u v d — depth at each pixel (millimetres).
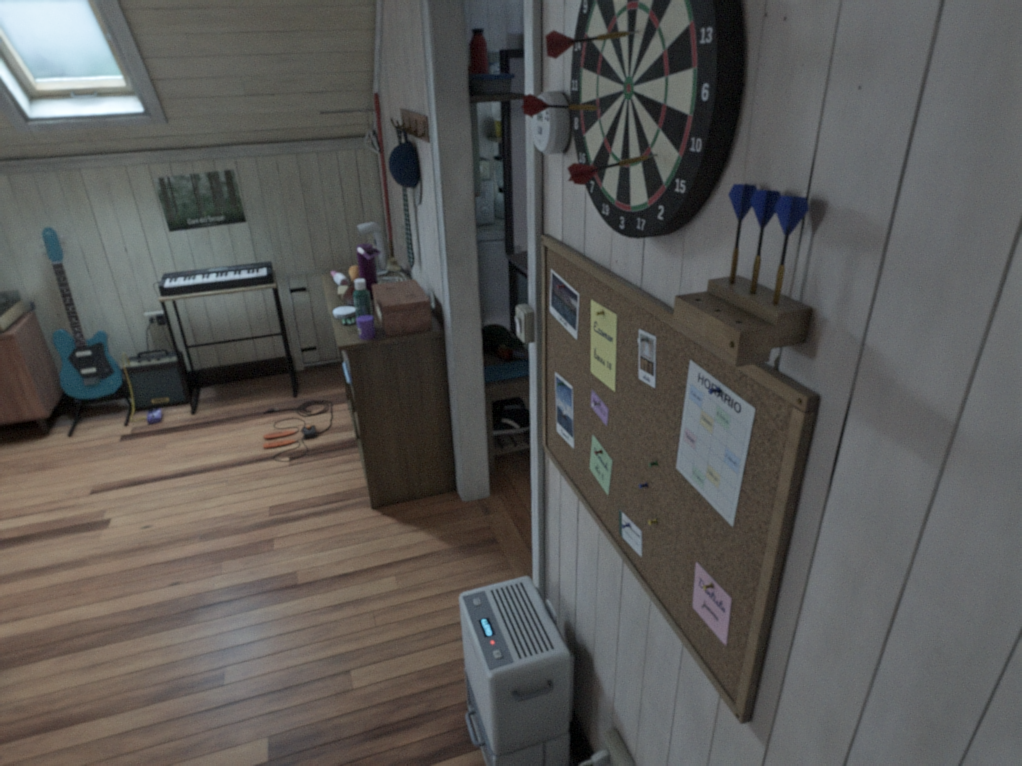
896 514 643
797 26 658
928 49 531
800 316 704
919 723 657
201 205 3646
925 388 588
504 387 2891
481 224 3869
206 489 3063
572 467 1480
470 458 2825
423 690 2045
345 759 1847
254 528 2792
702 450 940
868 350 643
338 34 3023
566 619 1763
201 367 4028
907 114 559
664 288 992
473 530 2738
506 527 2749
